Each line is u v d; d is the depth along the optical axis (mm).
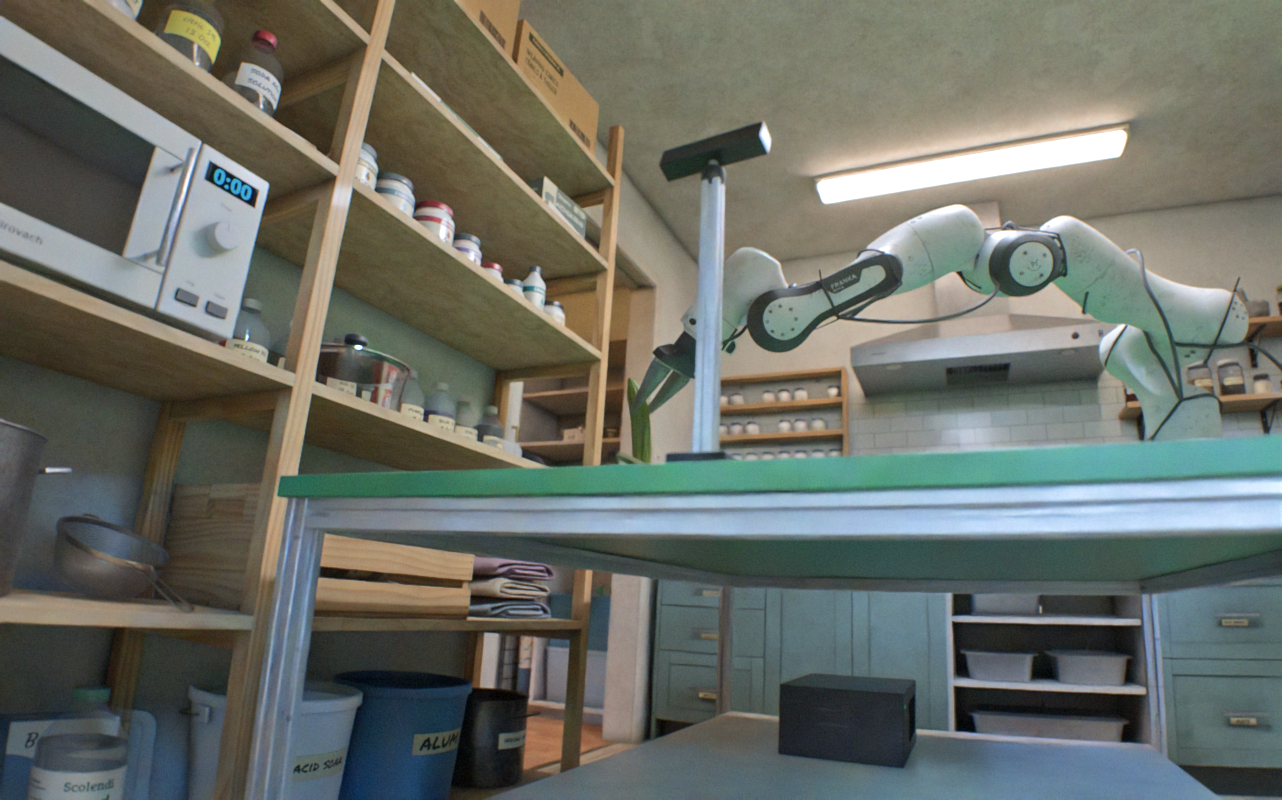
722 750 1627
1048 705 2696
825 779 1373
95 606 784
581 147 1913
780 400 3472
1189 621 2124
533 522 709
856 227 3382
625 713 2790
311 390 1056
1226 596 2096
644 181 3116
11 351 932
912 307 3403
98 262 778
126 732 1040
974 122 2581
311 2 1106
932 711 2380
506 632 1841
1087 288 1094
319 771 1063
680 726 2810
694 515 646
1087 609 2730
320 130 1443
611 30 2269
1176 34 2066
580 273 2050
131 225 818
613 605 2941
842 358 3487
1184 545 914
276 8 1119
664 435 3277
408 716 1287
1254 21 1969
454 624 1317
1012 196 3027
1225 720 2005
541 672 3337
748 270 1144
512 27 1692
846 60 2332
